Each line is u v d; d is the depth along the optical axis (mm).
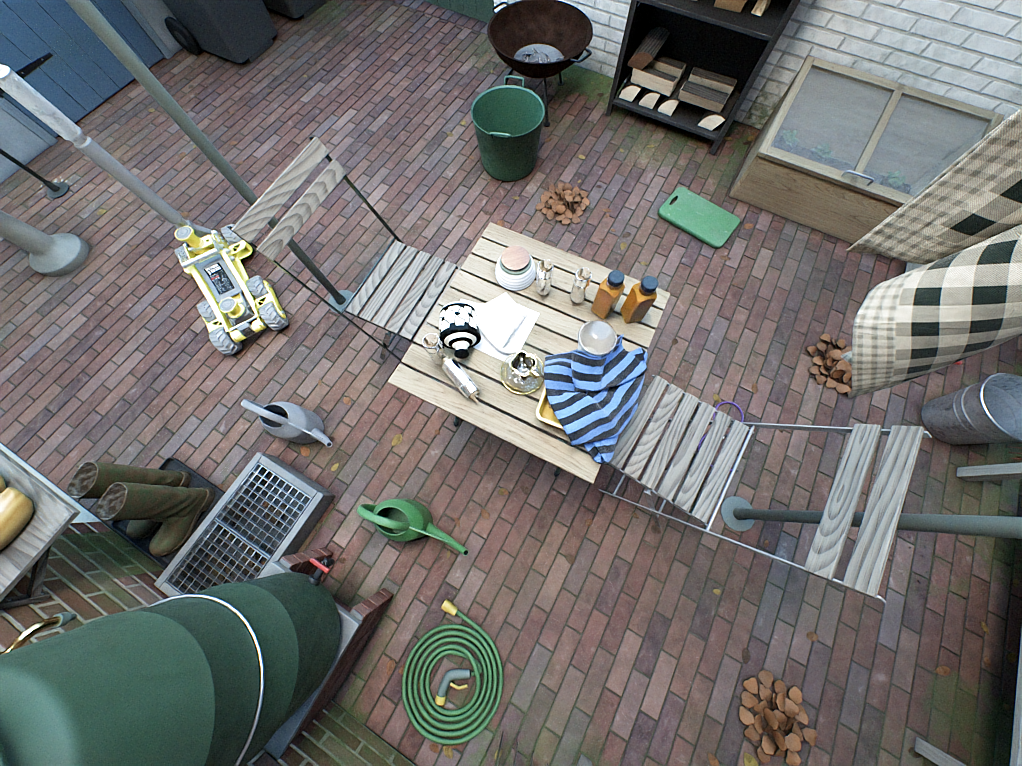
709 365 1722
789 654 1339
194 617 705
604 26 2194
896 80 1790
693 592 1408
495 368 976
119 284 1898
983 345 339
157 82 886
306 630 917
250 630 762
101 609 1135
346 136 2253
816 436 1606
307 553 1324
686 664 1331
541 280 969
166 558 1456
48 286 1899
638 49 1985
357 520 1504
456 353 913
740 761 1238
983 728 1262
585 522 1493
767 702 1291
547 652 1346
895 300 358
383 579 1432
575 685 1312
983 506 1503
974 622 1367
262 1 2384
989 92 1678
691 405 1156
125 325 1817
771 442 1602
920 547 1454
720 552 1453
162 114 2325
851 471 828
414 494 1536
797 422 1627
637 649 1347
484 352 992
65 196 2102
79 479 1234
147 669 569
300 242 1980
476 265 1086
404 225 2013
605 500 1522
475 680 1322
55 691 477
